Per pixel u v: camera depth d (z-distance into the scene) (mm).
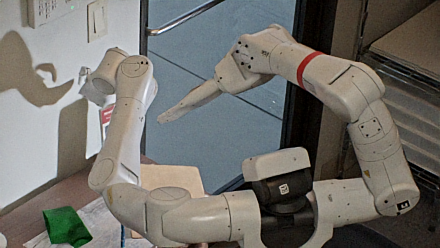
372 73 2249
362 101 2247
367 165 2367
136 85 2732
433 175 4546
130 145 2653
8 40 2808
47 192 3111
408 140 4233
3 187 3037
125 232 2991
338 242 4199
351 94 2239
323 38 4024
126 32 3140
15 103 2927
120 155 2615
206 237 2360
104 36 3076
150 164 3226
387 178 2377
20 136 2998
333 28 3988
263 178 2357
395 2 4266
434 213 4225
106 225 3011
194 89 2604
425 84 4004
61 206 3067
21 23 2816
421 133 4173
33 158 3077
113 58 2798
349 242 4201
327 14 3964
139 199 2447
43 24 2837
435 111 4073
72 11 2936
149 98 2768
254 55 2462
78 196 3103
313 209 2422
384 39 4174
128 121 2685
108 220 3027
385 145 2319
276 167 2367
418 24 4265
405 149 4262
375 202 2414
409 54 4098
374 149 2321
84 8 2966
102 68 2787
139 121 2704
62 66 3001
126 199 2490
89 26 3003
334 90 2245
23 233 2976
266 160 2359
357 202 2413
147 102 2757
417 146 4217
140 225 2432
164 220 2361
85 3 2960
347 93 2239
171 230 2357
